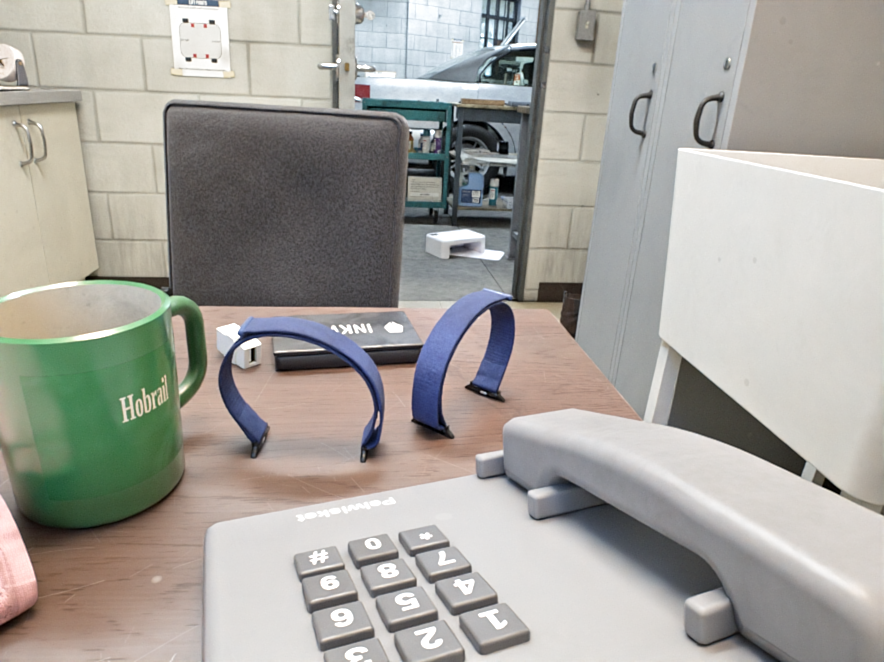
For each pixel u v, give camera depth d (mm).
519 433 269
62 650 214
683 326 1018
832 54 1074
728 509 165
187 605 236
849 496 687
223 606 190
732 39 1093
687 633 163
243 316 533
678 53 1282
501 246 3902
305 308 560
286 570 211
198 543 269
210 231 977
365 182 876
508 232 4313
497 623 168
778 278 772
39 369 238
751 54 1057
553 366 468
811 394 723
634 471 196
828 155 1144
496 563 209
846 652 130
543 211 2727
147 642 219
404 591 188
